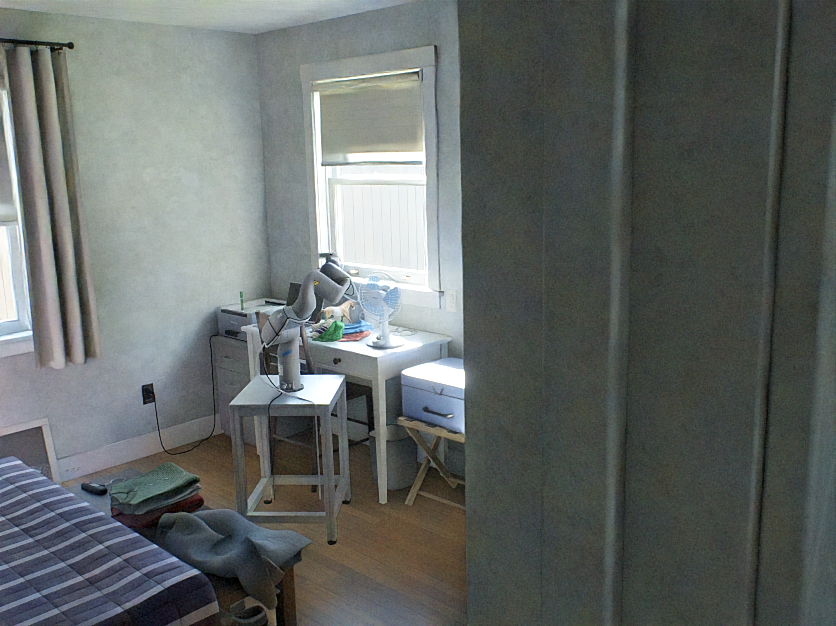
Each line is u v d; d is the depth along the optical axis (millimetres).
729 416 269
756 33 244
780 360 260
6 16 3838
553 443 307
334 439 4822
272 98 4833
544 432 309
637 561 303
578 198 282
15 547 2329
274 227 5023
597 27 267
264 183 5018
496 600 357
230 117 4788
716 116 256
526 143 308
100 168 4253
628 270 282
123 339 4457
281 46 4698
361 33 4232
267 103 4873
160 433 4674
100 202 4274
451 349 4147
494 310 332
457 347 4116
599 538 299
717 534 279
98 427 4410
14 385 4061
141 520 2715
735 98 251
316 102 4592
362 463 4436
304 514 3507
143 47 4348
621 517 300
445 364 3822
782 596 272
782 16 239
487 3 310
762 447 269
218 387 4882
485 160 323
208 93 4664
